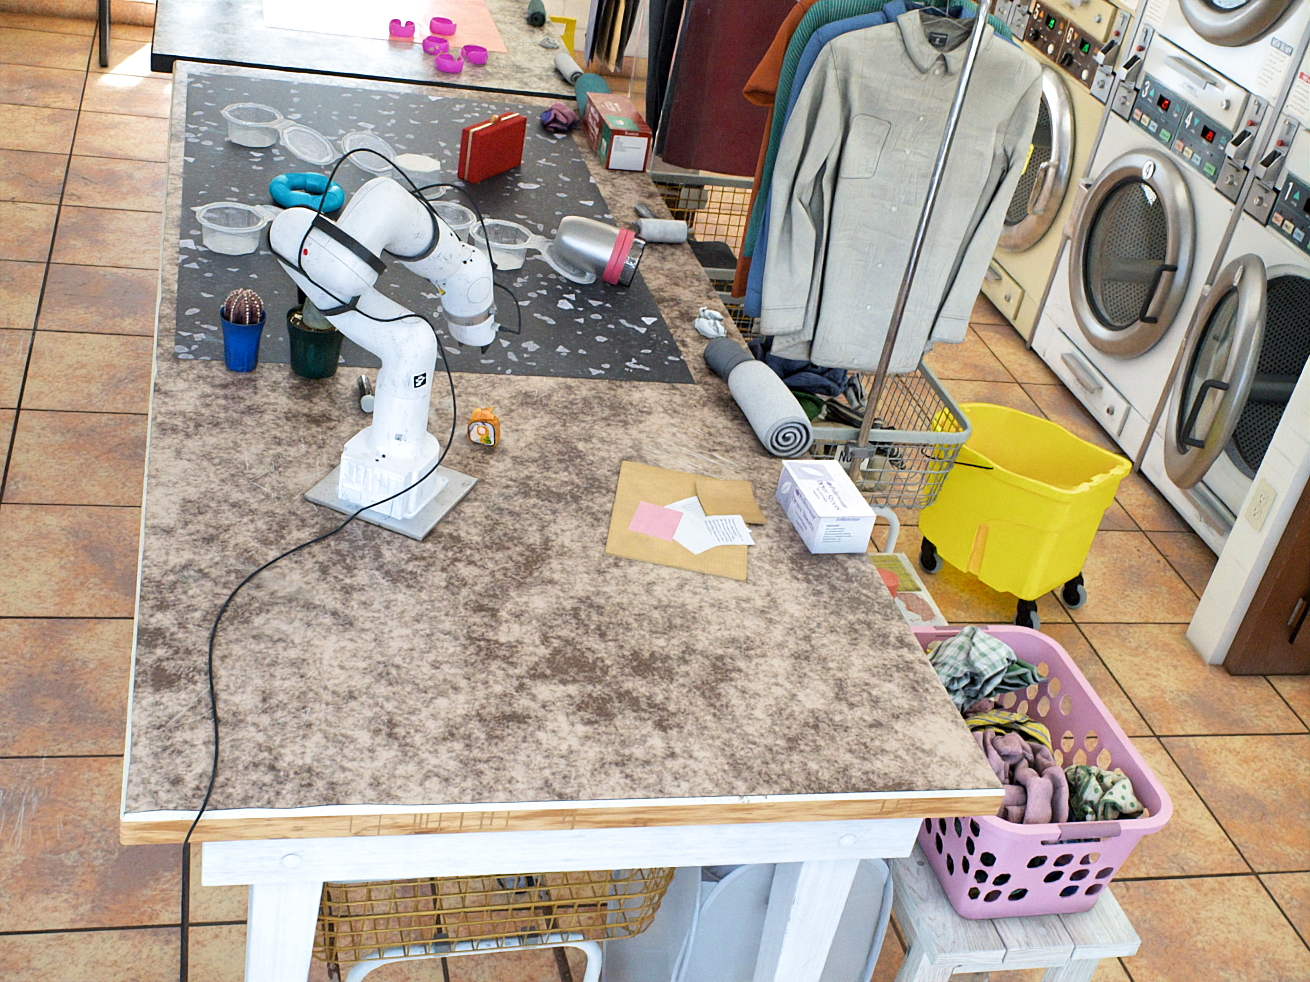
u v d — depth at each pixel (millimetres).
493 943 2262
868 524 2444
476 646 2101
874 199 3165
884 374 3210
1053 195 5331
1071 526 3900
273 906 1928
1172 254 4650
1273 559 3871
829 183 3102
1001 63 3033
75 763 3042
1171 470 4306
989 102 3086
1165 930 3193
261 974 1991
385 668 2028
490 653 2093
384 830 1836
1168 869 3352
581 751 1961
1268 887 3361
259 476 2351
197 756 1834
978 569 4045
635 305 3098
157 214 5203
